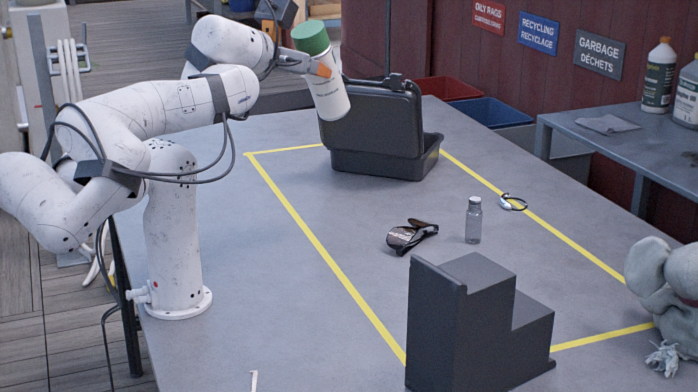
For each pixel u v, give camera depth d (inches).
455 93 160.65
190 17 321.19
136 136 47.30
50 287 131.37
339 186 80.40
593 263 65.08
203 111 49.28
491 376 48.53
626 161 91.03
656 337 55.34
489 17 151.80
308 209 75.48
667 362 51.11
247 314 58.85
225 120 48.92
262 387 50.94
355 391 50.42
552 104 137.45
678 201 112.81
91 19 333.05
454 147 90.07
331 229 71.52
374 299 60.50
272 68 55.65
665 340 51.59
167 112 48.56
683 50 107.56
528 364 50.35
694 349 52.13
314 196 78.23
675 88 110.00
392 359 53.47
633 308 58.79
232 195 78.75
